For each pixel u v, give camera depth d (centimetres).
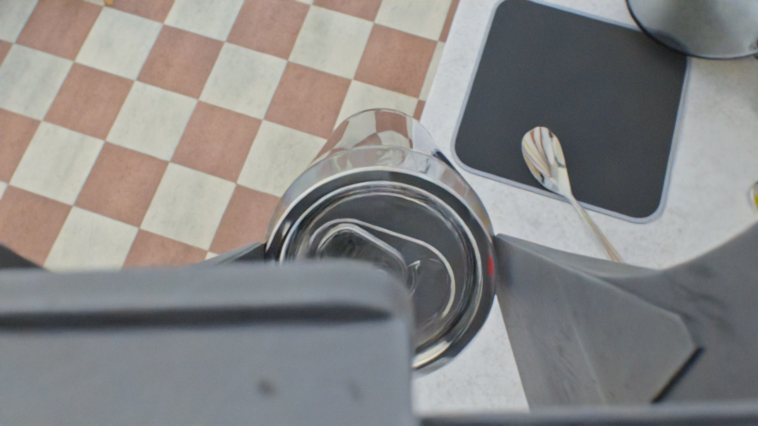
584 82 52.4
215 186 142.6
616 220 48.9
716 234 48.6
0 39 155.1
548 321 10.9
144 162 144.6
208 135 146.6
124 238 139.0
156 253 137.9
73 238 139.0
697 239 48.4
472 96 52.0
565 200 49.2
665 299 6.8
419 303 13.9
